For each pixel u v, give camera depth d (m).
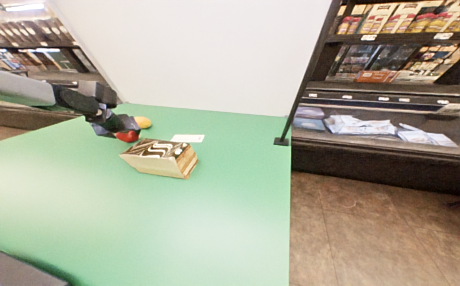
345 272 0.800
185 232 0.276
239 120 0.731
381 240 0.935
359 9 3.035
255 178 0.395
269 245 0.258
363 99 1.293
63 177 0.399
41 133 0.617
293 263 0.834
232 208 0.319
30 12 7.015
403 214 1.085
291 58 0.547
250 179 0.391
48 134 0.610
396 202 1.171
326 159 1.154
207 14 0.503
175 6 0.506
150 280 0.218
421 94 1.212
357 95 1.305
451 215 1.077
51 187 0.370
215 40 0.560
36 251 0.251
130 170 0.422
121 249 0.253
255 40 0.529
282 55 0.546
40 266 0.233
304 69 0.566
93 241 0.264
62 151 0.504
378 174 1.168
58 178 0.396
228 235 0.272
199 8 0.495
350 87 1.313
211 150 0.508
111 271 0.227
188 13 0.513
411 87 1.219
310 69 0.326
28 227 0.285
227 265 0.234
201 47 0.592
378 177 1.203
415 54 3.365
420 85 1.205
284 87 0.642
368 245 0.911
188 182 0.383
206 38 0.562
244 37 0.530
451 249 0.892
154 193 0.353
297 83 0.615
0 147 0.526
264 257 0.243
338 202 1.172
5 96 0.207
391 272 0.799
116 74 0.812
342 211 1.106
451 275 0.788
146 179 0.392
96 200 0.337
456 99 1.166
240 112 0.816
